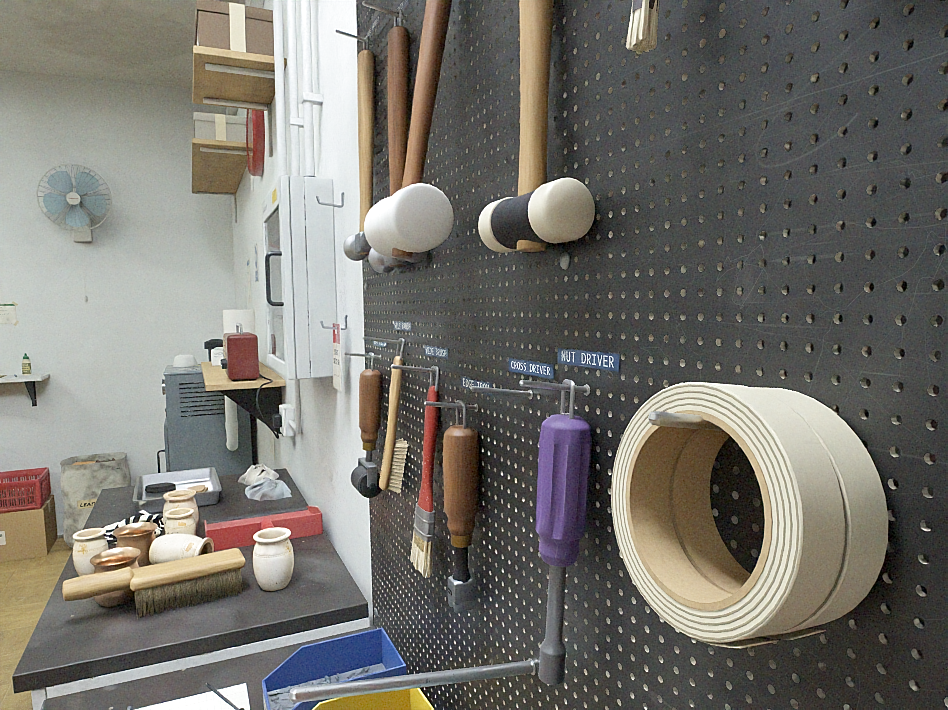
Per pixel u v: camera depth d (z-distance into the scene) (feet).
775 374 0.916
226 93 6.234
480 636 1.954
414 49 2.247
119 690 2.651
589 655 1.399
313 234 3.963
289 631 3.283
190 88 12.399
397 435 2.655
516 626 1.723
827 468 0.732
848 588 0.743
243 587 3.661
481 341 1.852
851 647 0.821
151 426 12.583
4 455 11.518
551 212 1.246
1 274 11.308
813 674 0.876
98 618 3.285
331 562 4.019
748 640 0.795
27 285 11.498
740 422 0.774
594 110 1.287
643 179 1.161
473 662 2.016
